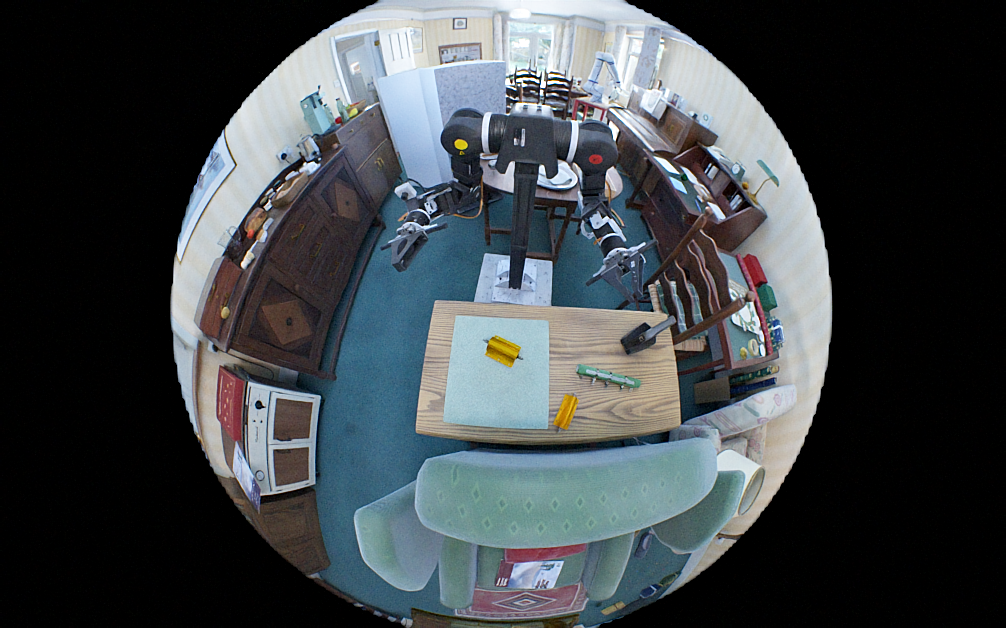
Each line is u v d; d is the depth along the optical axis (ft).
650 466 0.850
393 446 3.629
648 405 1.863
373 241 5.577
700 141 3.343
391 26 2.902
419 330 4.697
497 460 1.229
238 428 1.347
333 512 2.708
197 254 1.018
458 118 1.147
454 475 0.937
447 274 5.306
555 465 0.996
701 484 0.689
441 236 5.850
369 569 2.014
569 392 1.963
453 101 3.178
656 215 5.359
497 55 8.913
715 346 4.212
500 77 3.003
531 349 2.138
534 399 1.935
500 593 2.025
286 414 2.553
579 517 0.715
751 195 2.259
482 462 1.054
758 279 2.451
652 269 5.436
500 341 2.044
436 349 2.145
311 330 3.467
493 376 2.029
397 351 4.487
